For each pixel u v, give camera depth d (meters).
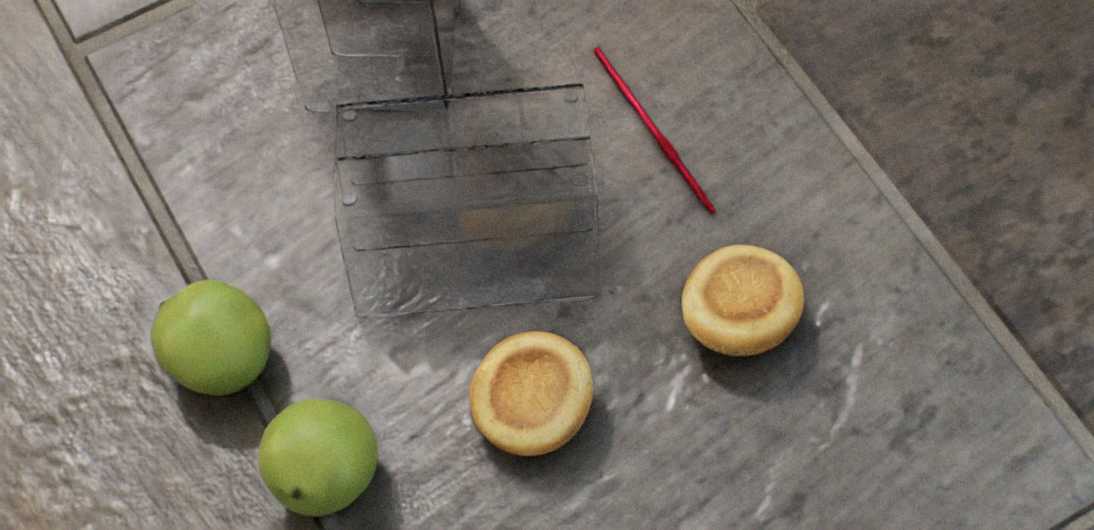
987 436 0.992
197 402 1.018
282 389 1.021
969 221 1.058
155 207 1.085
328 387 1.020
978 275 1.040
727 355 1.021
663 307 1.037
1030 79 1.104
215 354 0.970
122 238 1.072
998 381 1.008
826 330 1.027
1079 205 1.060
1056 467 0.982
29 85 1.128
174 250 1.070
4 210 1.084
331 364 1.027
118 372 1.029
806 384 1.011
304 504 0.939
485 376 0.982
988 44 1.118
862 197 1.068
